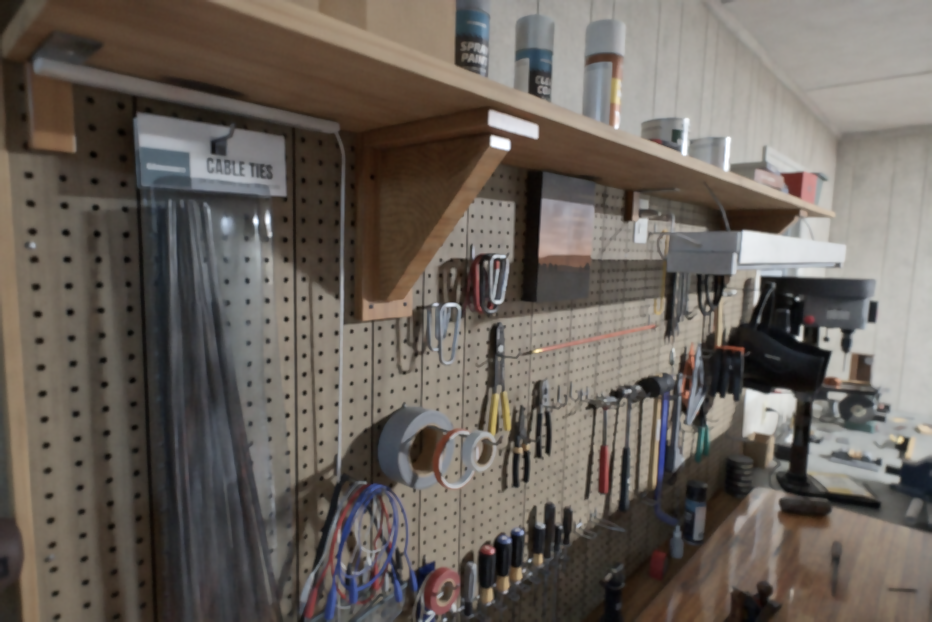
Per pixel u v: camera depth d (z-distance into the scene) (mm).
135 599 592
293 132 678
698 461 1888
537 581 1214
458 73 516
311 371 729
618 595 1385
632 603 1492
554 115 640
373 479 828
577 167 997
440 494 945
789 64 2272
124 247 552
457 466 971
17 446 500
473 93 538
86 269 530
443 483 761
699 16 1652
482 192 951
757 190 1287
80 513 550
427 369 895
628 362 1454
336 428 768
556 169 1028
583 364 1274
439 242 724
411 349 861
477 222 949
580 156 880
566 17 1134
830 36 1974
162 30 397
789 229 2982
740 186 1212
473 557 1032
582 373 1275
